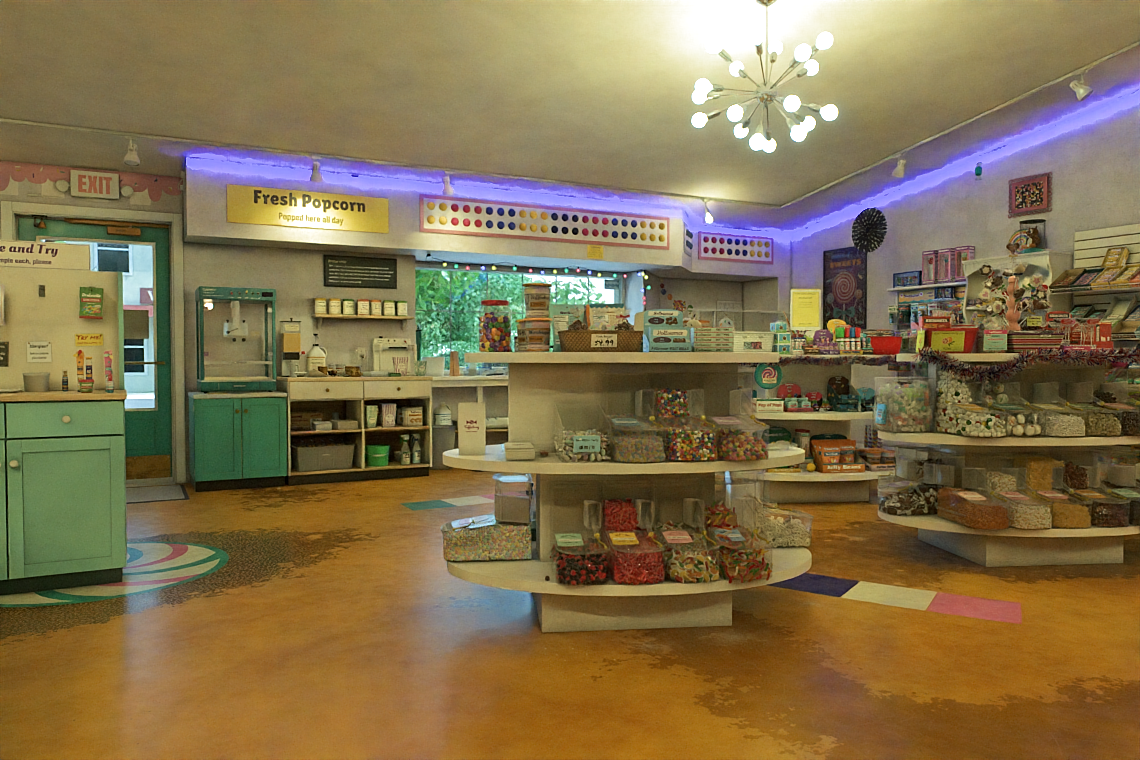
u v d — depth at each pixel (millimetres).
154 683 2646
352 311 7400
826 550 4471
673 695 2550
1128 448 6591
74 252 4067
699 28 5101
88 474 3710
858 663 2816
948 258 7864
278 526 5118
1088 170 6855
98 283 4114
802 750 2192
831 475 5775
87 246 4092
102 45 4800
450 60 5265
